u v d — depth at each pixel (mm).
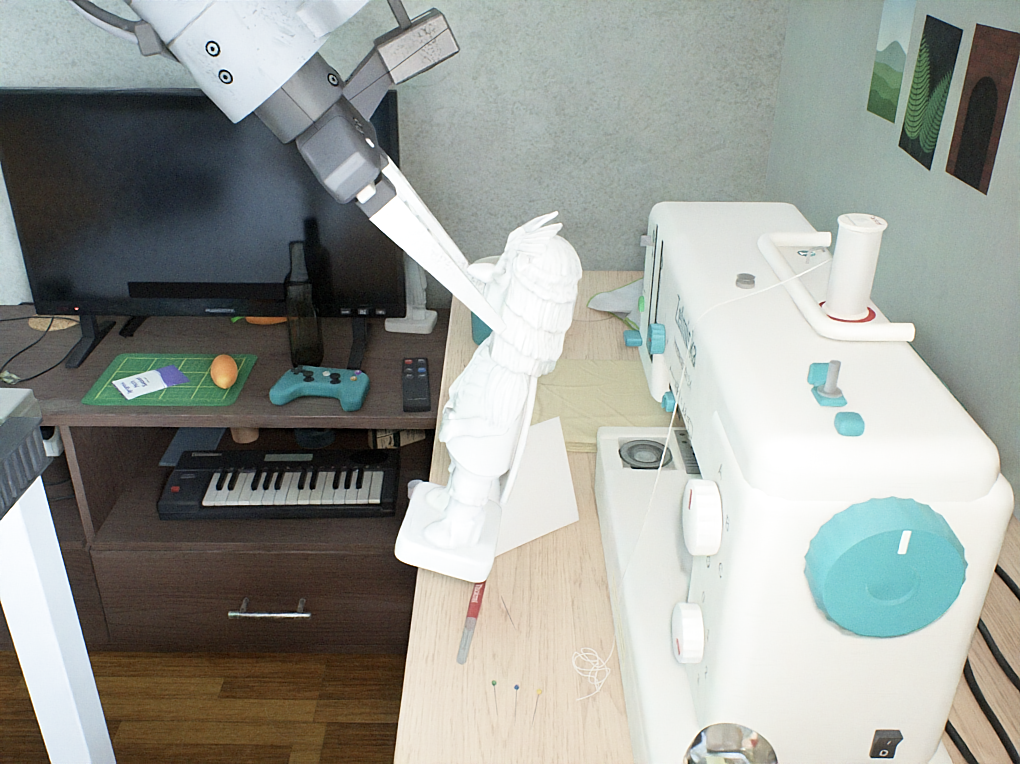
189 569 1601
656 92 1665
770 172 1705
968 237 978
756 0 1594
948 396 472
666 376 723
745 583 464
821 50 1436
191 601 1633
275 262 1591
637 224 1777
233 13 490
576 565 803
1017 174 885
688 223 699
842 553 421
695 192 1748
